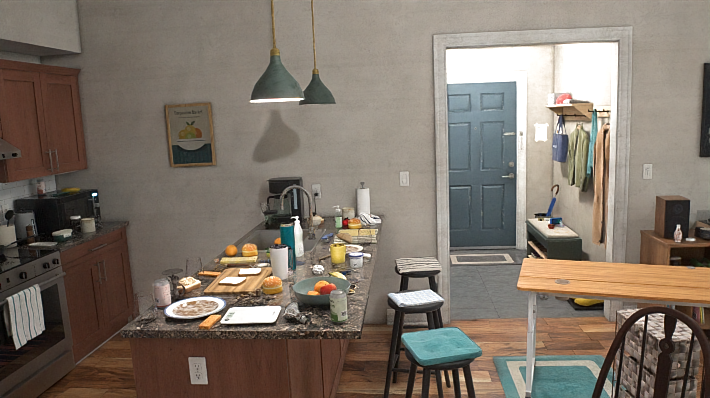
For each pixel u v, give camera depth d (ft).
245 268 9.054
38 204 12.565
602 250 15.354
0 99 11.017
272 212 12.535
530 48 19.762
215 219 14.077
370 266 9.048
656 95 12.536
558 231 17.021
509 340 12.705
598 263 10.554
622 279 9.503
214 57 13.387
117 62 13.642
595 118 15.026
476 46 12.797
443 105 13.014
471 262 19.448
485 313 14.497
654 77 12.474
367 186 13.553
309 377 7.972
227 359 6.612
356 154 13.448
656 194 12.908
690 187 12.801
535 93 20.008
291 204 13.026
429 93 13.038
